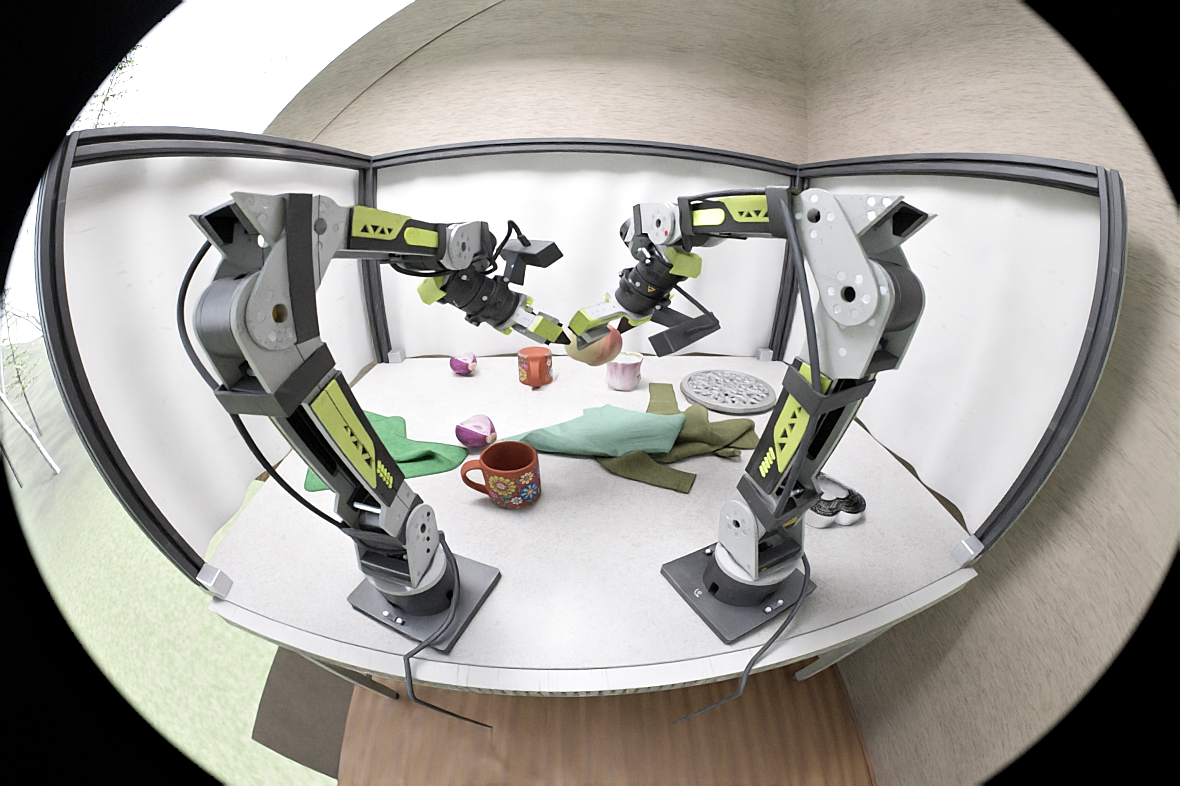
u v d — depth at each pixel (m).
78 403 0.103
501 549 0.447
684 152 0.805
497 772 0.414
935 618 0.457
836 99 0.744
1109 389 0.190
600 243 0.975
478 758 0.452
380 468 0.260
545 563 0.431
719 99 0.917
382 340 0.985
